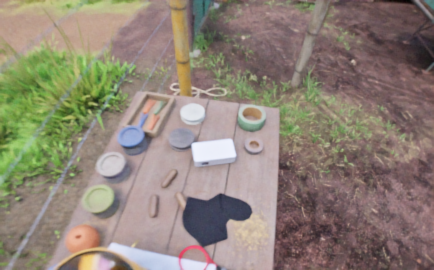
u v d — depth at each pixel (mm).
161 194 747
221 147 810
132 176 783
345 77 2398
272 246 653
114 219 693
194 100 1002
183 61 1669
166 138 879
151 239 661
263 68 2446
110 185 761
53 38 2935
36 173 1686
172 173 768
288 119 2018
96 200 667
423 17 3423
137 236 665
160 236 667
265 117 886
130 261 442
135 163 814
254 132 903
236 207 721
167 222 693
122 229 676
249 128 888
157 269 611
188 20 2271
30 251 1272
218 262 627
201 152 797
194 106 945
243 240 664
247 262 627
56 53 2514
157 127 867
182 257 633
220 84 2274
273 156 839
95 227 676
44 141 1858
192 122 921
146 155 834
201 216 700
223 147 810
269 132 904
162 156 833
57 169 1716
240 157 835
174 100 973
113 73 2314
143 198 737
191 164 815
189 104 951
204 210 709
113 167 736
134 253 634
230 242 660
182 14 1401
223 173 796
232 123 928
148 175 787
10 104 2156
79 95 1984
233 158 796
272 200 739
